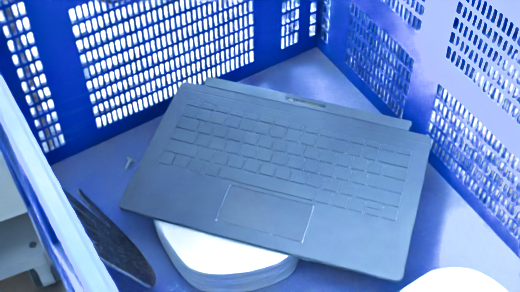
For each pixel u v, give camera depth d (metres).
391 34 0.744
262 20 0.811
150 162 0.732
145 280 0.662
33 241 1.073
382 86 0.801
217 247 0.674
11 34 0.640
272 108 0.777
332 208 0.695
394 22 0.730
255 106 0.779
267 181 0.716
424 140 0.748
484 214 0.729
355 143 0.746
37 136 0.739
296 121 0.765
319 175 0.720
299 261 0.705
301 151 0.739
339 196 0.704
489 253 0.710
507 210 0.695
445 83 0.697
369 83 0.827
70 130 0.760
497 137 0.661
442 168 0.763
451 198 0.753
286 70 0.871
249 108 0.777
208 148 0.743
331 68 0.873
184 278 0.692
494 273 0.696
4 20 0.629
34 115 0.721
